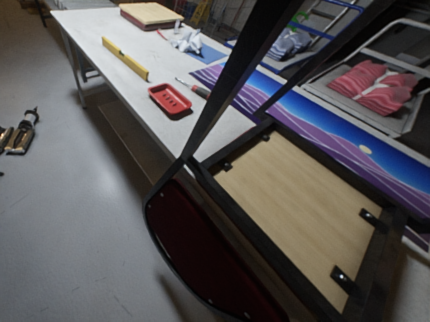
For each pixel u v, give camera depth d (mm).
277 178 360
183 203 409
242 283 328
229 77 147
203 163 336
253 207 313
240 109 585
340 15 2175
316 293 225
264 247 257
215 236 360
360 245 292
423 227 307
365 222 320
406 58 1155
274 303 303
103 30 888
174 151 441
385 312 281
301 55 1403
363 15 277
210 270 407
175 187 421
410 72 2010
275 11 96
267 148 412
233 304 375
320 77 1175
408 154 541
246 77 145
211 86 658
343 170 368
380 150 534
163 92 592
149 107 541
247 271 328
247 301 333
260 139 429
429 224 300
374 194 343
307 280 233
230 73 144
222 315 426
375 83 978
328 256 275
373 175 465
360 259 278
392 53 3453
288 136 432
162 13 1016
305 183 360
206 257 403
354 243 293
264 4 99
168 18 968
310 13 2488
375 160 503
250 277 322
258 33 110
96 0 1761
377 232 302
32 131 1293
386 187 444
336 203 338
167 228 533
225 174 351
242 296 341
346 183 373
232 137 498
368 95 968
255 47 116
